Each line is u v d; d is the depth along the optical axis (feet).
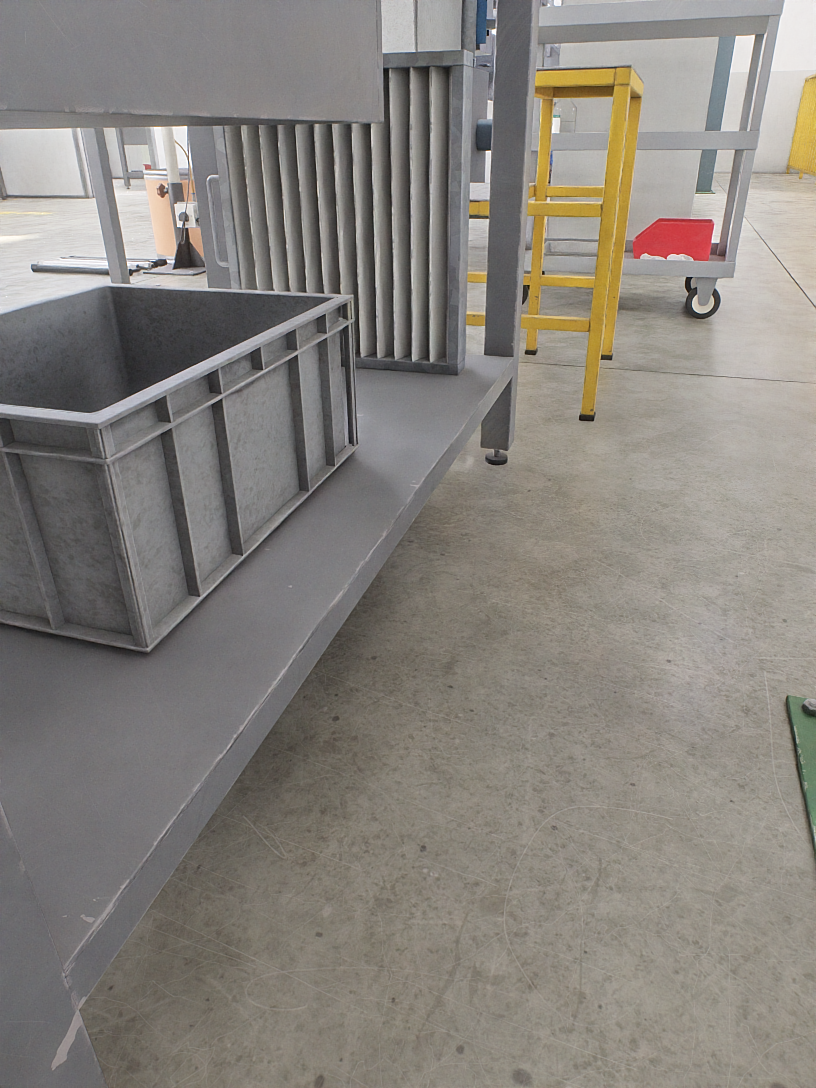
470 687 2.541
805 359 6.151
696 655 2.684
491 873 1.900
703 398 5.274
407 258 3.547
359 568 2.024
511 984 1.651
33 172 23.841
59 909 1.133
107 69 0.898
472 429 3.169
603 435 4.647
